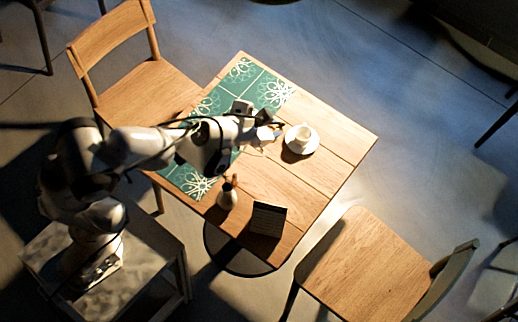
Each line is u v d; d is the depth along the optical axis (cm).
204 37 346.5
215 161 188.7
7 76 331.5
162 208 296.0
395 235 250.1
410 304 238.1
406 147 320.7
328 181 228.3
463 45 349.9
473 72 342.2
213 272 289.0
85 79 256.0
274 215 209.2
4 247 290.9
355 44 347.8
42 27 305.6
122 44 342.8
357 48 346.6
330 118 239.8
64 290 218.6
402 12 358.7
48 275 220.7
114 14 251.7
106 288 219.4
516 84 324.3
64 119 321.3
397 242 248.8
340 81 336.8
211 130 183.8
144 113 270.6
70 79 331.9
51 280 220.0
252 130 194.5
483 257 296.3
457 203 308.0
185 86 277.3
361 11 358.0
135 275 221.8
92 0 355.3
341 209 304.7
